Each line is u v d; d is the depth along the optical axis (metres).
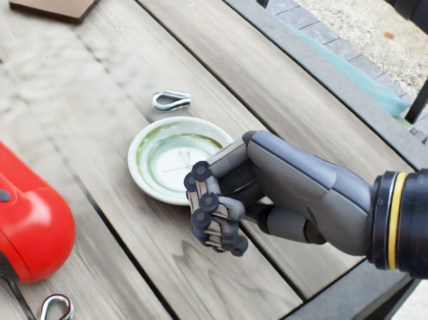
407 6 0.402
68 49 0.595
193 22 0.640
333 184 0.318
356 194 0.312
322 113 0.561
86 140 0.515
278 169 0.332
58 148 0.508
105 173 0.492
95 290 0.421
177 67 0.588
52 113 0.533
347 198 0.312
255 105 0.560
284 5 1.965
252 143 0.344
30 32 0.610
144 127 0.530
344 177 0.321
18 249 0.366
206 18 0.647
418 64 1.821
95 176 0.489
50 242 0.376
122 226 0.459
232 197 0.400
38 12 0.627
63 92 0.552
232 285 0.433
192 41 0.617
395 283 0.443
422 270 0.296
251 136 0.349
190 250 0.450
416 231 0.288
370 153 0.532
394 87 1.732
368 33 1.907
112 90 0.559
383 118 0.565
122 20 0.634
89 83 0.563
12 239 0.364
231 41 0.623
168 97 0.554
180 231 0.461
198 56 0.603
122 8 0.649
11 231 0.364
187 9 0.656
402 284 0.469
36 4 0.625
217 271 0.440
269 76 0.590
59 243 0.382
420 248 0.289
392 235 0.299
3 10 0.635
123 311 0.412
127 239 0.452
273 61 0.606
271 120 0.549
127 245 0.449
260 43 0.625
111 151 0.509
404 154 0.535
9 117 0.525
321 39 1.854
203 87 0.572
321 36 1.865
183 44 0.618
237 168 0.369
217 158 0.354
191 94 0.564
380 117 0.565
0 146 0.419
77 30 0.617
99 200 0.474
